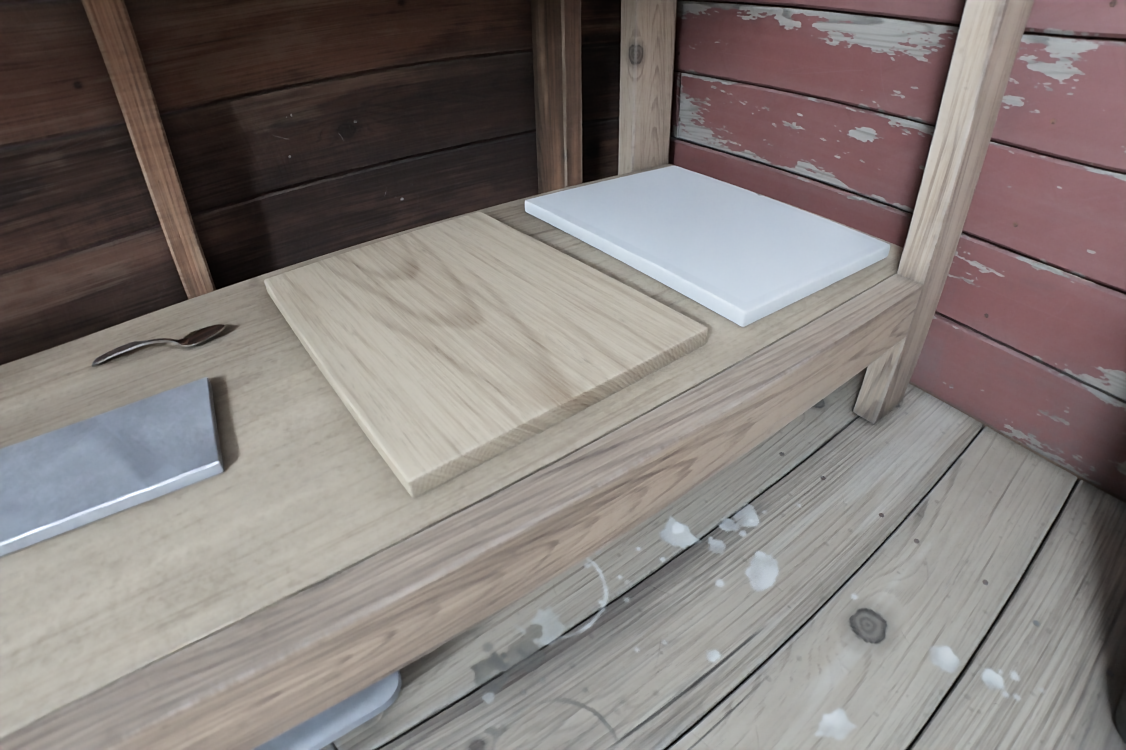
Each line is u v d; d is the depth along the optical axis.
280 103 0.713
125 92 0.532
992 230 0.649
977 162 0.575
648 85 0.908
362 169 0.836
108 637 0.289
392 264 0.647
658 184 0.859
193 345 0.553
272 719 0.305
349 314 0.556
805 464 0.704
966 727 0.426
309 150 0.769
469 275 0.617
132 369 0.520
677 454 0.438
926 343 0.785
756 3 0.804
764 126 0.879
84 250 0.644
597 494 0.396
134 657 0.280
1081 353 0.606
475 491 0.390
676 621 0.537
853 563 0.579
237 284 0.665
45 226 0.603
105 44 0.501
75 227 0.624
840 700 0.459
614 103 1.047
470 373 0.471
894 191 0.743
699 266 0.623
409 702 0.474
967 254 0.688
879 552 0.588
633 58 0.870
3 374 0.519
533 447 0.425
